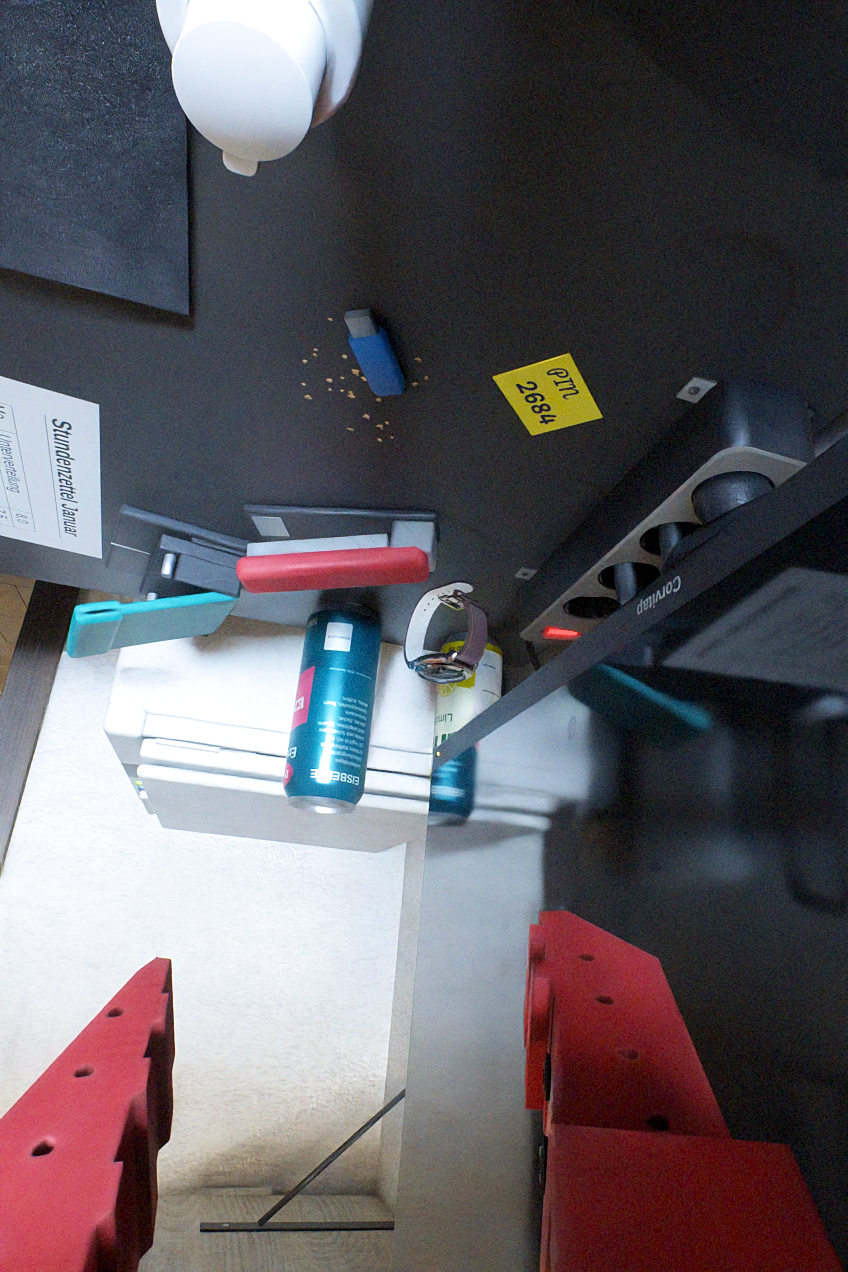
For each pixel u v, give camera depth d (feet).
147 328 1.190
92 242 1.031
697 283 1.032
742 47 0.760
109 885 3.560
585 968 0.313
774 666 0.600
